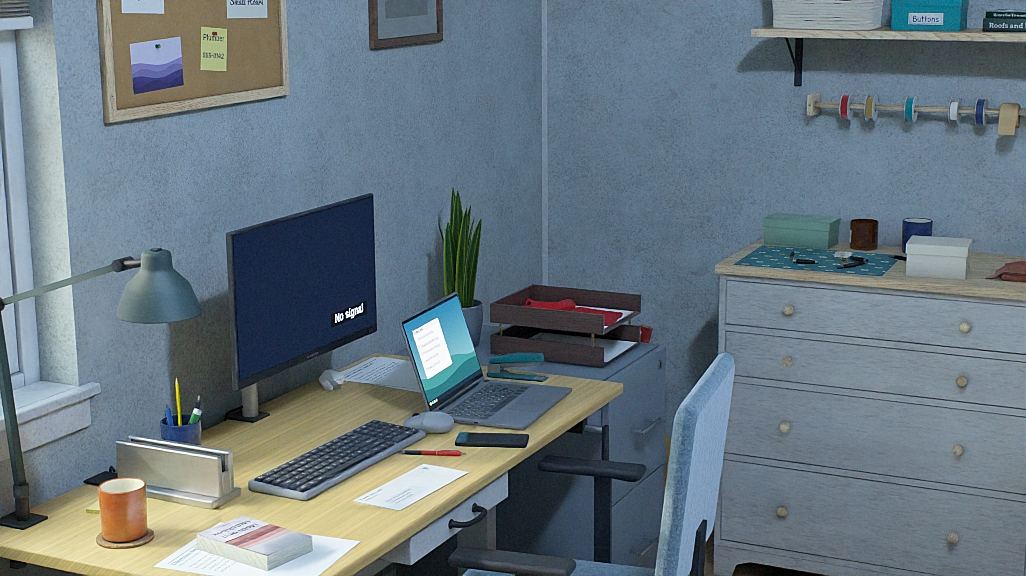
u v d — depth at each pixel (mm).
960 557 4110
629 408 3985
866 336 4106
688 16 4632
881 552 4204
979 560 4089
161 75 3180
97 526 2803
